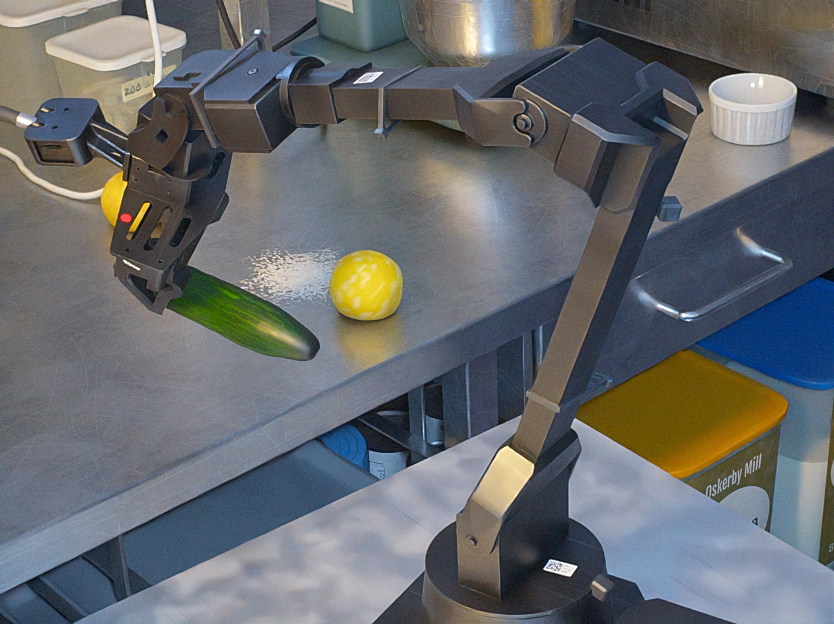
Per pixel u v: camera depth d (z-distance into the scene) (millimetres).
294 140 1890
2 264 1659
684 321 1719
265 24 1877
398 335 1507
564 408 1106
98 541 1321
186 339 1517
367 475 1745
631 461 1457
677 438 2057
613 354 1714
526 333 1626
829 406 2318
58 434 1391
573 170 983
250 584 1334
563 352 1081
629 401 2133
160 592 1330
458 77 1066
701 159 1800
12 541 1269
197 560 1664
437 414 2461
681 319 1718
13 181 1827
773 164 1782
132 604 1319
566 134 976
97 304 1580
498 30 1829
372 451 2388
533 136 991
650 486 1425
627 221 1012
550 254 1628
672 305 1728
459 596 1178
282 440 1416
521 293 1564
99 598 1619
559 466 1167
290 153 1860
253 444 1396
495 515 1132
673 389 2153
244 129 1128
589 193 988
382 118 1078
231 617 1300
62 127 1252
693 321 1718
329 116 1109
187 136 1223
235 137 1138
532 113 985
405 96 1070
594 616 1188
